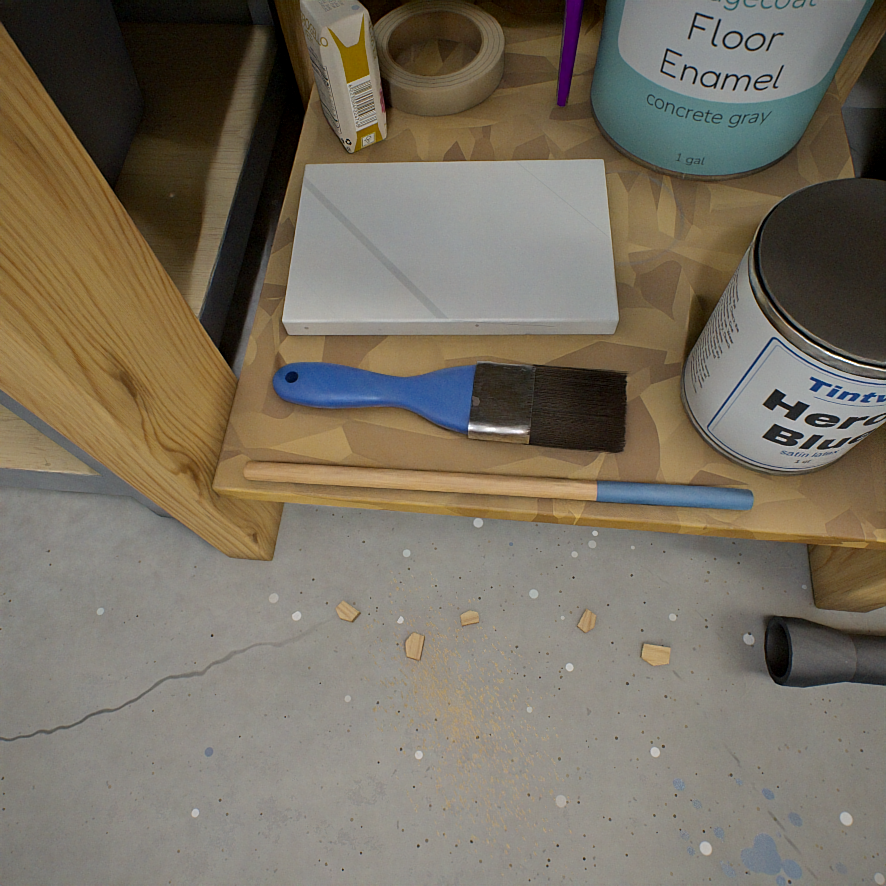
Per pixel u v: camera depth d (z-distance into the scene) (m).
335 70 0.457
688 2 0.393
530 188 0.477
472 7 0.553
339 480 0.401
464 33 0.561
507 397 0.411
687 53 0.417
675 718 0.483
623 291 0.459
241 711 0.498
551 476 0.406
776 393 0.333
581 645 0.506
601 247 0.453
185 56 0.669
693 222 0.481
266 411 0.434
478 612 0.520
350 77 0.464
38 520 0.569
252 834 0.465
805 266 0.309
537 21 0.578
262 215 0.697
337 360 0.447
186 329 0.369
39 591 0.543
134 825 0.471
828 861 0.443
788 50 0.402
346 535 0.550
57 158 0.256
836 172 0.493
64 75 0.500
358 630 0.519
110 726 0.498
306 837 0.463
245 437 0.427
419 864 0.453
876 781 0.460
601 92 0.501
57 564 0.552
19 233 0.239
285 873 0.455
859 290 0.302
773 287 0.303
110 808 0.476
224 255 0.576
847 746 0.470
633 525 0.399
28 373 0.266
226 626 0.525
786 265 0.308
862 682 0.466
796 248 0.313
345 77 0.462
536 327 0.439
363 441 0.422
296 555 0.545
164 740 0.493
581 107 0.533
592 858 0.450
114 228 0.295
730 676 0.492
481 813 0.464
